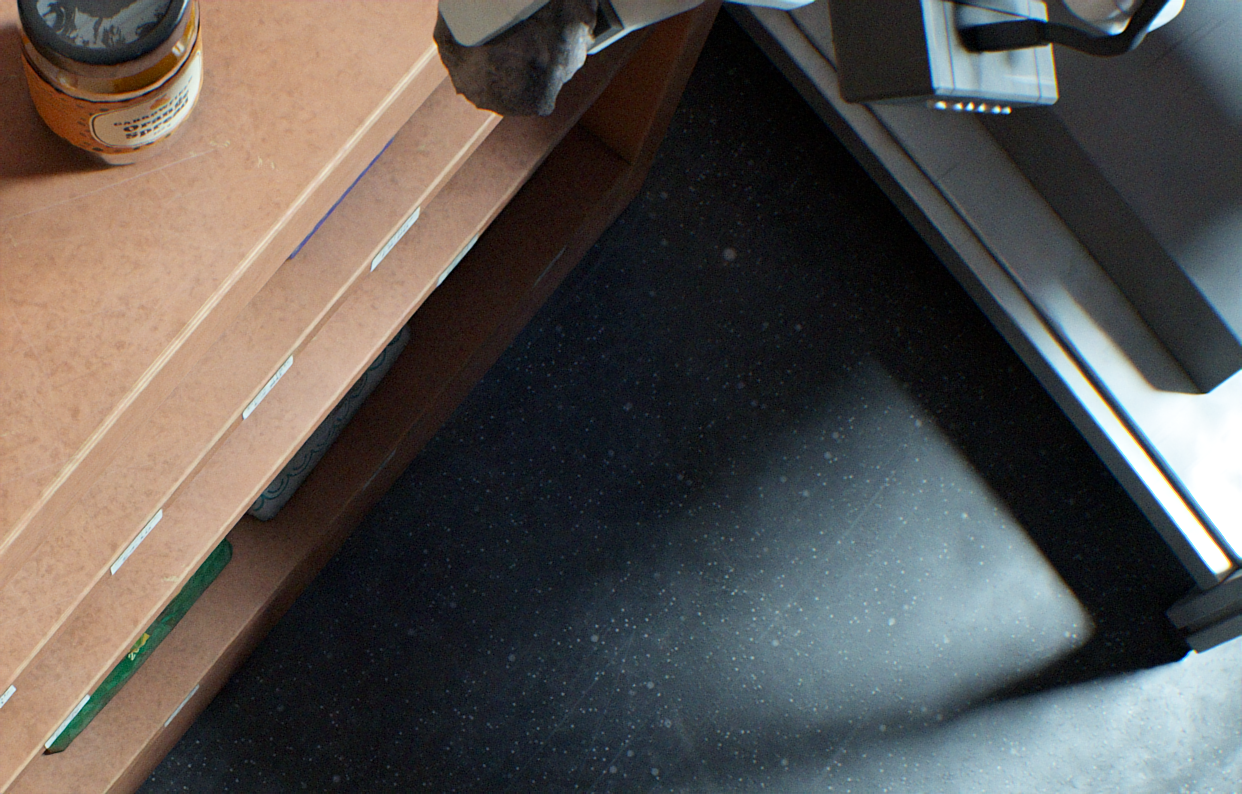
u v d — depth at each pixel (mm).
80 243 910
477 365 1790
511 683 1844
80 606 1155
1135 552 1853
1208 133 1640
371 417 1714
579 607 1851
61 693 1351
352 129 915
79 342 905
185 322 906
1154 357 1721
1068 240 1734
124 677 1672
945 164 1742
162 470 1153
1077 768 1830
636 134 1686
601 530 1859
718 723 1838
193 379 1159
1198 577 1737
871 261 1886
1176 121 1642
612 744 1837
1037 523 1857
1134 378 1719
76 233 911
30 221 912
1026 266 1731
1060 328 1725
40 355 904
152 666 1691
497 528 1860
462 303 1724
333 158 914
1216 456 1711
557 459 1867
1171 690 1838
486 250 1730
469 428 1870
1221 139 1640
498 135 1393
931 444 1866
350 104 917
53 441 900
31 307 907
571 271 1887
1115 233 1678
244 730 1841
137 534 1151
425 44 920
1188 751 1831
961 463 1864
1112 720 1835
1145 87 1645
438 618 1851
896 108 1749
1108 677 1840
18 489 898
